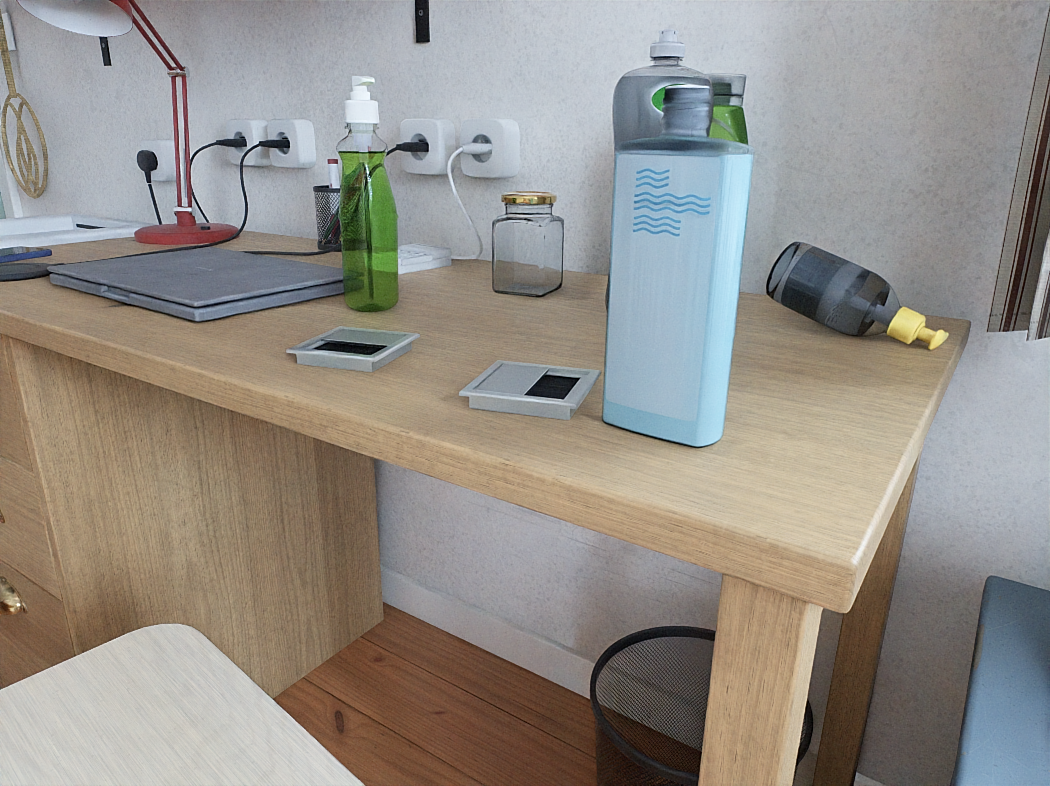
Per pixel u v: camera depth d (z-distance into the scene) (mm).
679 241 419
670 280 429
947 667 932
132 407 963
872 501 388
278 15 1278
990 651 659
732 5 866
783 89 860
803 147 864
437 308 806
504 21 1038
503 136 1046
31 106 1828
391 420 490
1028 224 632
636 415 467
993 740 561
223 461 1095
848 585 335
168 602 1064
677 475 416
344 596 1371
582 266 1073
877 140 820
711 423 448
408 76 1157
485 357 631
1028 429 813
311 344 621
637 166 424
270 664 1251
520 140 1075
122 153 1659
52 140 1815
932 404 537
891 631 960
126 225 1522
